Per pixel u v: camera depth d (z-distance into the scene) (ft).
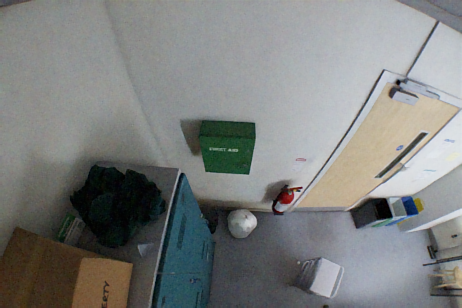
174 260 1.722
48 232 1.283
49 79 1.224
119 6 1.718
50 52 1.143
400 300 4.317
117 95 2.509
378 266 5.512
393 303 4.321
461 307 3.041
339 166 4.485
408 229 5.852
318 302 5.001
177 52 2.392
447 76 1.754
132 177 1.750
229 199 6.802
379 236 6.399
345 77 2.412
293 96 2.899
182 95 3.080
